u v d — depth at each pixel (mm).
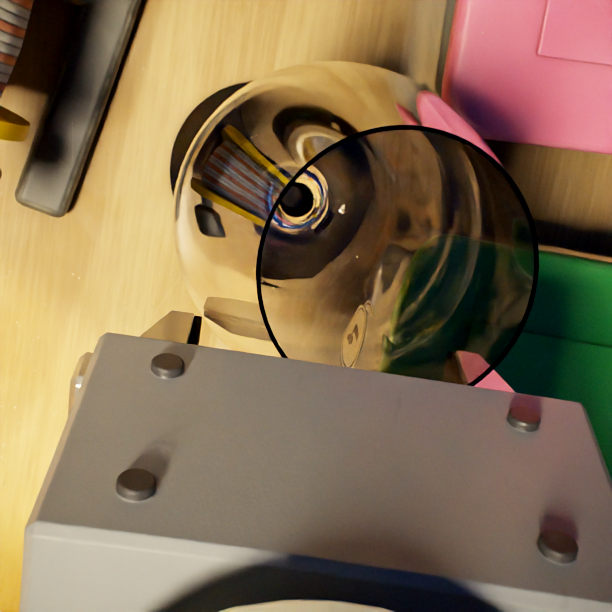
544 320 366
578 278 365
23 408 437
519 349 365
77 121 406
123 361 200
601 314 369
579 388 372
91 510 164
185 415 188
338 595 164
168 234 432
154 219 430
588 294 367
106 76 405
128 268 432
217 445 182
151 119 422
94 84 404
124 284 433
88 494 167
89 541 161
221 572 163
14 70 410
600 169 456
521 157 449
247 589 164
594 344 370
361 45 429
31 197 409
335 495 176
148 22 415
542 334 367
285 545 164
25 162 409
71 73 402
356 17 427
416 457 188
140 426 184
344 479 180
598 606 165
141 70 418
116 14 401
